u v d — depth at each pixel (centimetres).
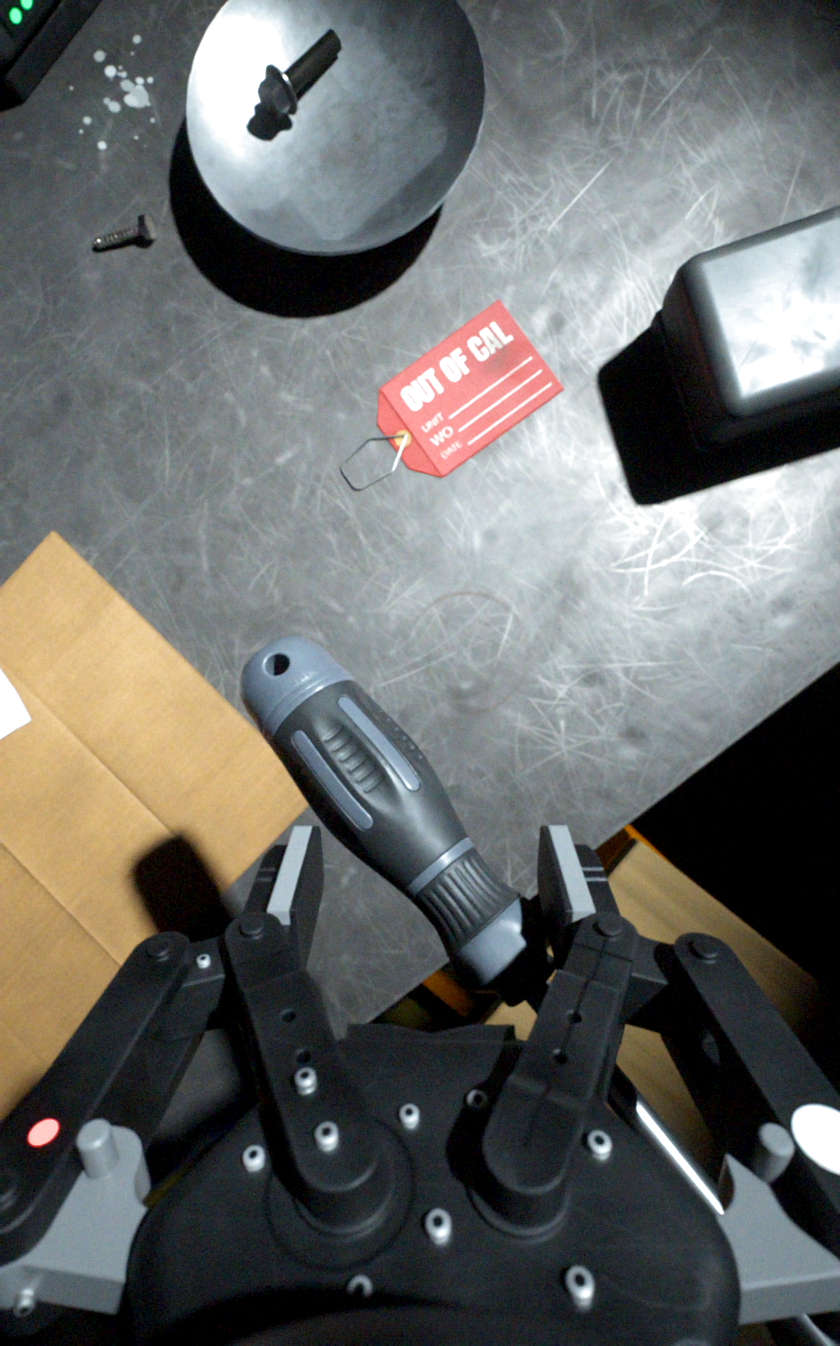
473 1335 6.3
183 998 14.1
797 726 120.6
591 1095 10.8
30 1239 9.7
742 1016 12.5
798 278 28.8
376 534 36.9
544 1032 11.6
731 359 29.2
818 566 34.9
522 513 36.2
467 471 36.4
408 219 33.8
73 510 38.4
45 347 38.4
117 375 38.1
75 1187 10.6
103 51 37.8
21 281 38.5
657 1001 14.1
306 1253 9.2
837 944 121.0
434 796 18.3
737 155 34.9
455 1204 9.7
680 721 35.6
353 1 34.3
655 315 34.0
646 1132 16.1
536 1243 9.2
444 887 17.5
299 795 36.9
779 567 35.0
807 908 121.4
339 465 37.0
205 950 14.9
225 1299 8.7
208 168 34.2
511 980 16.9
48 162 38.2
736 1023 12.3
